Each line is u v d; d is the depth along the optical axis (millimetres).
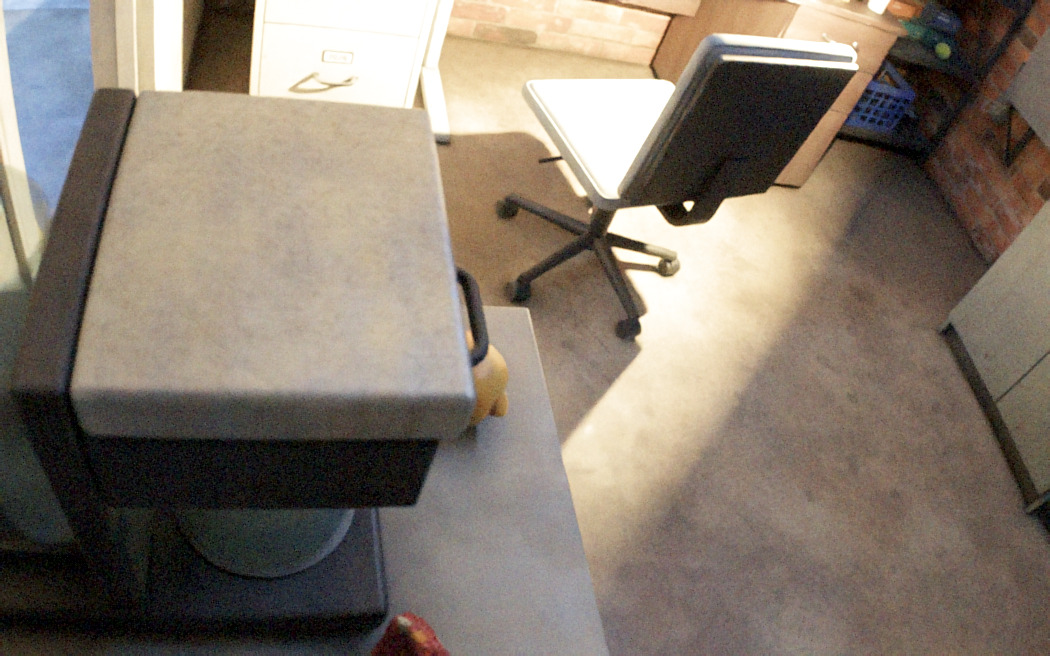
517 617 558
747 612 1616
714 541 1712
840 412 2089
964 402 2285
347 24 1973
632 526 1680
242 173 345
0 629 432
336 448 312
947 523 1940
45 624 432
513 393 688
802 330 2261
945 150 3108
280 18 1914
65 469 289
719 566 1673
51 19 2233
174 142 346
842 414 2087
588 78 2820
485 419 662
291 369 288
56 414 259
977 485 2067
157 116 354
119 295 285
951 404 2259
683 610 1580
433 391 301
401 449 321
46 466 285
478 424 657
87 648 449
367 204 355
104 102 350
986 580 1849
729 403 1992
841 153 3053
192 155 344
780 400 2051
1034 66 2343
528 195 2288
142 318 282
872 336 2346
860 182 2949
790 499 1847
